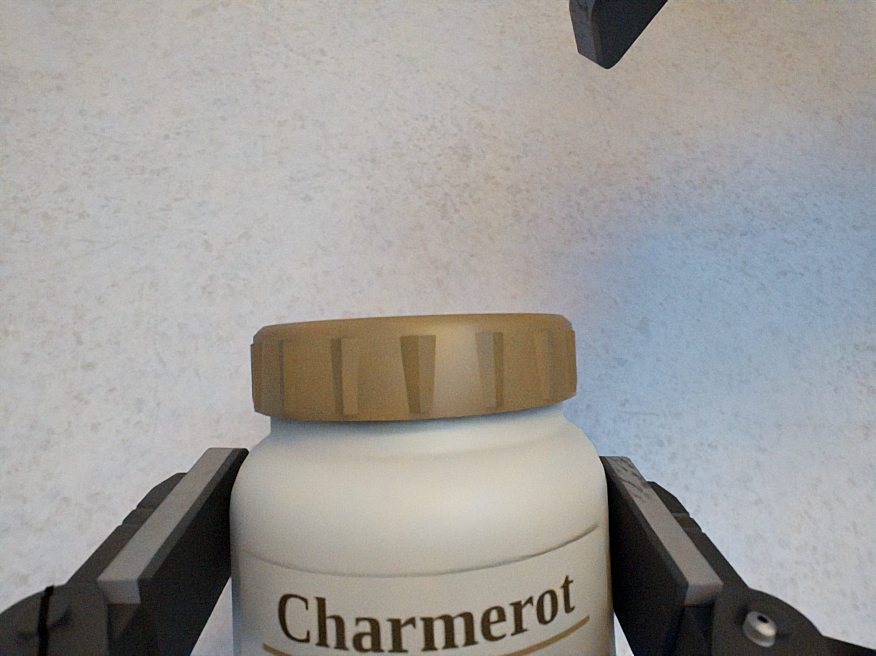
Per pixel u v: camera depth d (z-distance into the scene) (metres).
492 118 0.372
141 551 0.069
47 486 0.217
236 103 0.345
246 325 0.266
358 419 0.069
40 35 0.352
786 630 0.059
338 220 0.308
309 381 0.072
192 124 0.330
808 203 0.372
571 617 0.070
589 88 0.406
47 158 0.302
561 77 0.408
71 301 0.260
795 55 0.471
